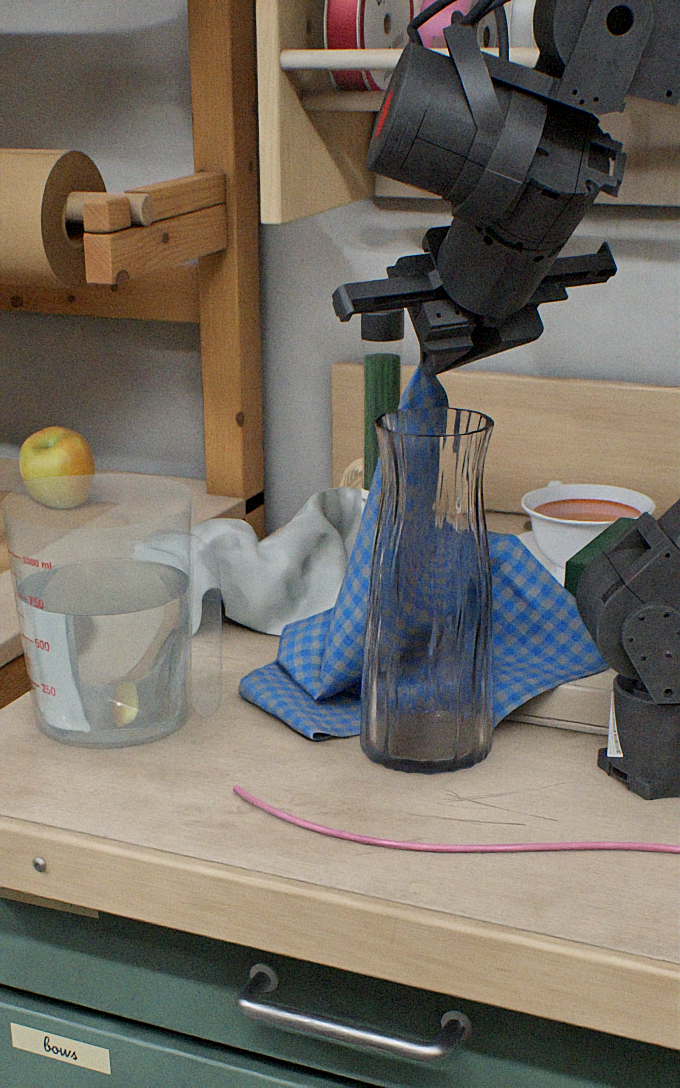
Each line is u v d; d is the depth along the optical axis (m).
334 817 0.948
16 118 1.550
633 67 0.783
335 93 1.247
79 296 1.544
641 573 0.897
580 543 1.245
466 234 0.869
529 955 0.824
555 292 0.934
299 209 1.286
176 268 1.488
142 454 1.635
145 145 1.502
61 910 1.032
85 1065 1.078
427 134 0.801
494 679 1.042
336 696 1.097
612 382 1.380
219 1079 1.029
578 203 0.821
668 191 1.300
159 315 1.514
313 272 1.479
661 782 0.953
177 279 1.492
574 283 0.948
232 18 1.358
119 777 1.003
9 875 0.964
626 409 1.376
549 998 0.829
